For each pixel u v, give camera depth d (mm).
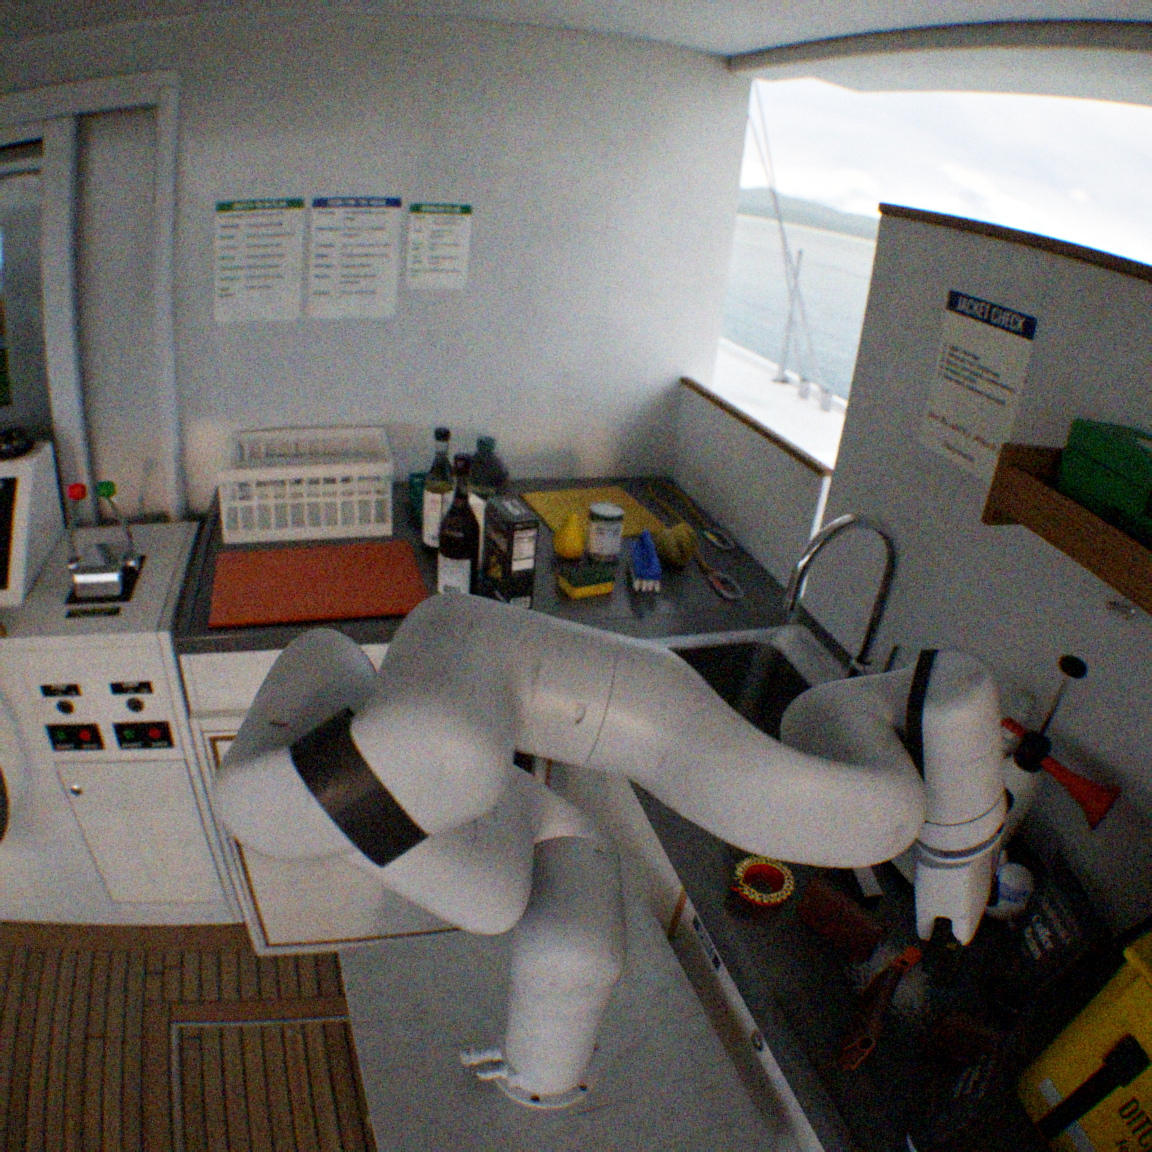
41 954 1485
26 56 1171
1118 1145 454
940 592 1196
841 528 1106
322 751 375
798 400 3095
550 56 1568
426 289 1780
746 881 922
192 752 1461
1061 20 743
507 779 392
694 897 913
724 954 835
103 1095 1204
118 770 1429
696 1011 819
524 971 580
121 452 1730
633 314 1957
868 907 889
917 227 1147
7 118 1160
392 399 1889
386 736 373
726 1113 691
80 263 1478
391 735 373
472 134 1622
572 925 578
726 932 842
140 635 1310
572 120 1665
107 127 1343
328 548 1618
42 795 1400
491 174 1684
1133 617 818
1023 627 1017
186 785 1495
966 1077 544
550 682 430
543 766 1630
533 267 1827
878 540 1350
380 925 1710
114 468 1742
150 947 1607
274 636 1306
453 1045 753
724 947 835
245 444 1766
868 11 1012
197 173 1476
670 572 1687
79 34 1198
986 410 1061
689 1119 685
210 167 1479
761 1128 672
